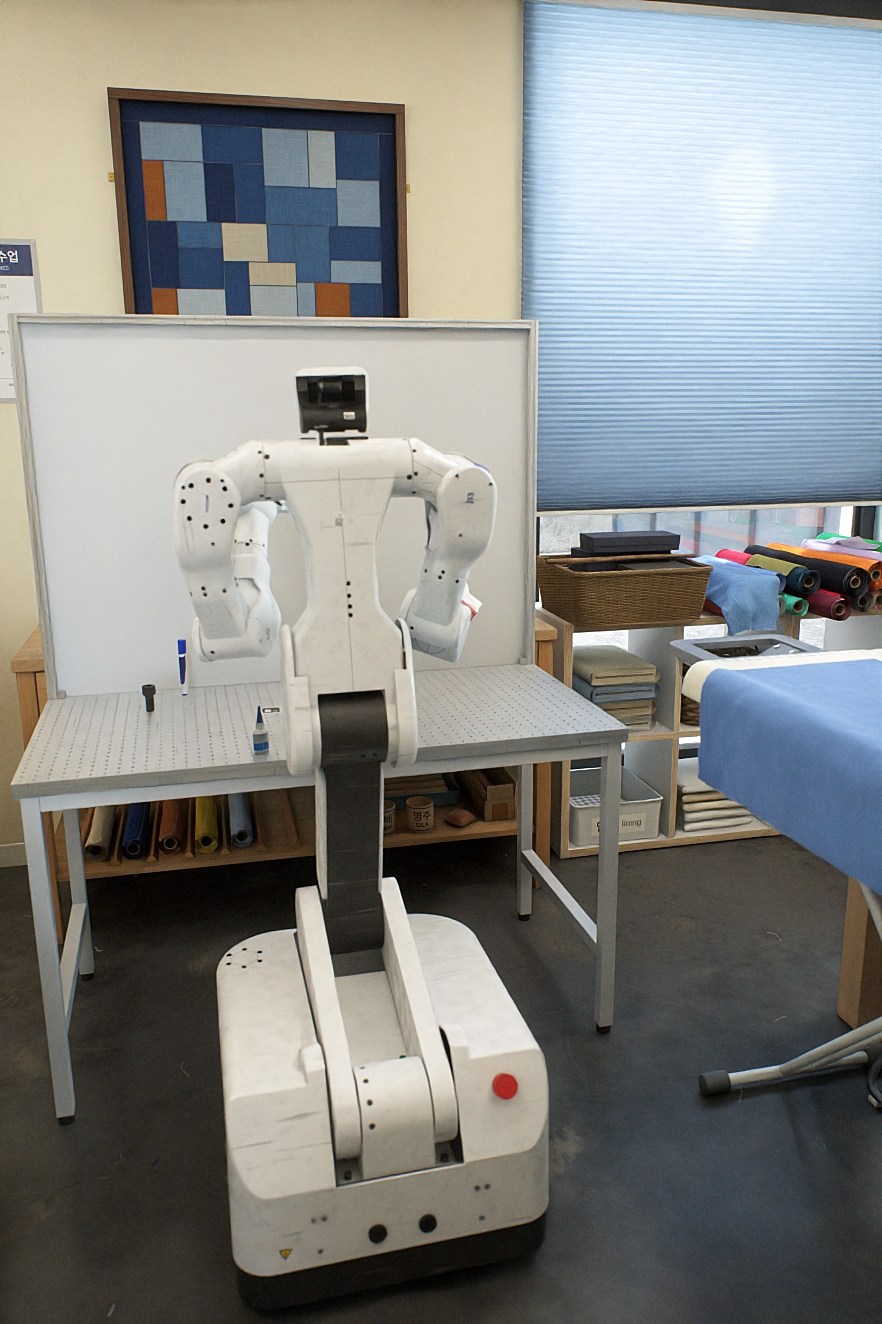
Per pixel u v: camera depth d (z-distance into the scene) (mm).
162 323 2317
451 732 2160
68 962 2270
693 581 3081
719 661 2087
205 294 3012
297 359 2428
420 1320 1614
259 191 2982
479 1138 1623
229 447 2434
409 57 3003
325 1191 1558
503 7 3030
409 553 2604
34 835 1920
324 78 2964
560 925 2859
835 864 1586
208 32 2871
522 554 2681
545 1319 1614
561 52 3065
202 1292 1670
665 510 3465
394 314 3148
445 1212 1620
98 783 1918
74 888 2537
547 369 3276
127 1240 1777
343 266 3082
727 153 3253
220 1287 1679
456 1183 1614
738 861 3255
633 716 3248
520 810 2809
